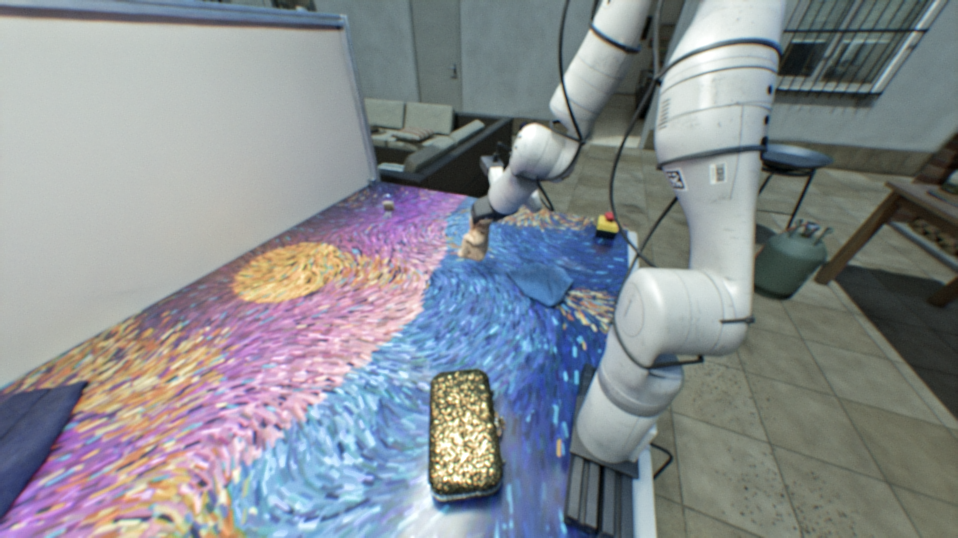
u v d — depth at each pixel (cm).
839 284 228.1
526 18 463.6
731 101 26.0
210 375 62.7
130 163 69.5
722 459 131.6
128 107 67.4
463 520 44.4
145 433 53.6
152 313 76.3
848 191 370.8
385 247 101.5
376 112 421.8
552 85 500.5
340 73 116.2
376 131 405.2
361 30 561.3
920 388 160.4
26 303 60.7
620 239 107.6
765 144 26.8
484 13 479.1
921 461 132.6
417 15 514.6
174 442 52.4
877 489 124.0
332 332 72.1
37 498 46.2
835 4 350.4
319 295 82.3
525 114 540.3
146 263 75.9
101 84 63.2
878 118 392.8
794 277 199.0
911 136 391.6
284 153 102.6
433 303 80.4
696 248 33.3
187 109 76.7
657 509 117.2
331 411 57.0
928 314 204.2
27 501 45.9
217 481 48.0
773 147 244.1
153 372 63.1
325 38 107.3
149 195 73.7
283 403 58.1
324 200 122.4
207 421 55.3
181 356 66.3
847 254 211.6
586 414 46.1
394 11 523.7
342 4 548.0
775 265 202.3
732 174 27.2
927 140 388.8
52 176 60.1
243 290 83.6
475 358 66.8
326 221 115.2
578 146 43.6
